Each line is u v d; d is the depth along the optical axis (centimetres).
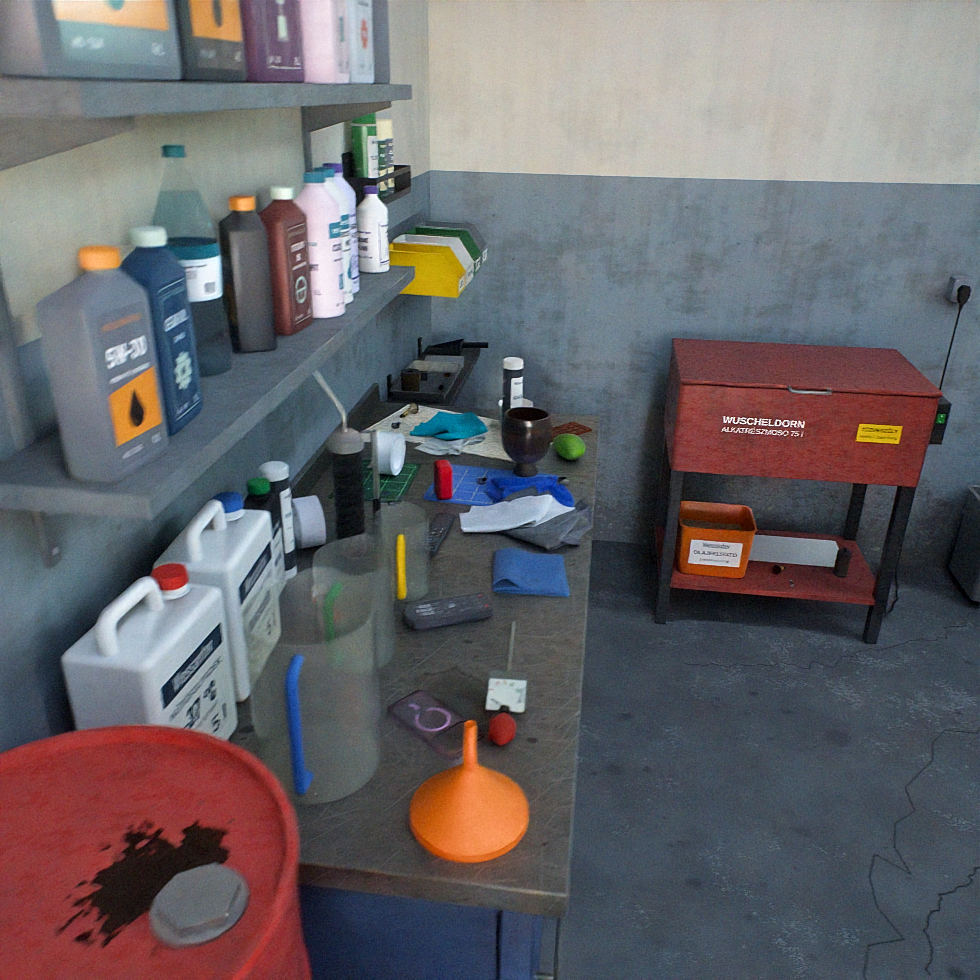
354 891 117.9
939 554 368.4
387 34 184.7
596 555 374.3
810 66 301.9
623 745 266.7
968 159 307.2
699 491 371.1
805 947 206.2
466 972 128.0
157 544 143.9
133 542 136.3
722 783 253.2
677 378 298.5
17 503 97.9
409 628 160.6
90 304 90.6
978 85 298.0
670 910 214.2
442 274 264.7
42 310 90.6
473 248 308.1
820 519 369.0
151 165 133.8
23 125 92.2
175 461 103.9
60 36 81.6
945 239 318.5
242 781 89.6
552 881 110.5
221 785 89.1
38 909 75.9
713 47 303.4
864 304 331.2
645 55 307.1
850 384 284.1
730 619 331.2
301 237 155.2
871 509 364.2
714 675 299.4
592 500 211.9
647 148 319.1
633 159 321.2
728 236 327.7
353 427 247.1
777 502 368.5
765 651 312.9
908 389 280.2
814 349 321.6
